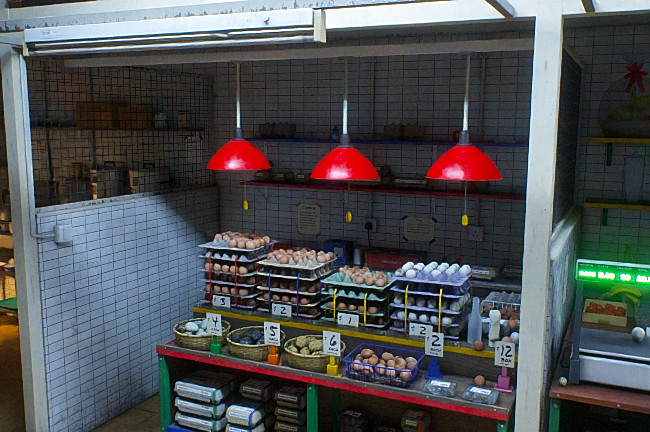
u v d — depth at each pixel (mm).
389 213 4203
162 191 4216
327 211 4390
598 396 2187
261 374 3069
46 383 3417
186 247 4429
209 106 4647
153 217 4096
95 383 3732
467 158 2481
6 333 5399
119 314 3874
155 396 4187
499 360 2517
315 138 4355
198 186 4569
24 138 3185
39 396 3384
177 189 4356
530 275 2206
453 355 2664
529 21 3619
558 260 2452
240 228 4705
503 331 2712
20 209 3210
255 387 2949
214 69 4617
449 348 2666
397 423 2802
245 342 2810
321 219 4417
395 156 4134
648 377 2185
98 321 3721
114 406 3889
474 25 3747
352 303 2891
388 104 4108
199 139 4748
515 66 3754
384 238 4241
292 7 1987
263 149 4536
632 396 2189
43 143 5419
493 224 3930
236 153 2913
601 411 2869
